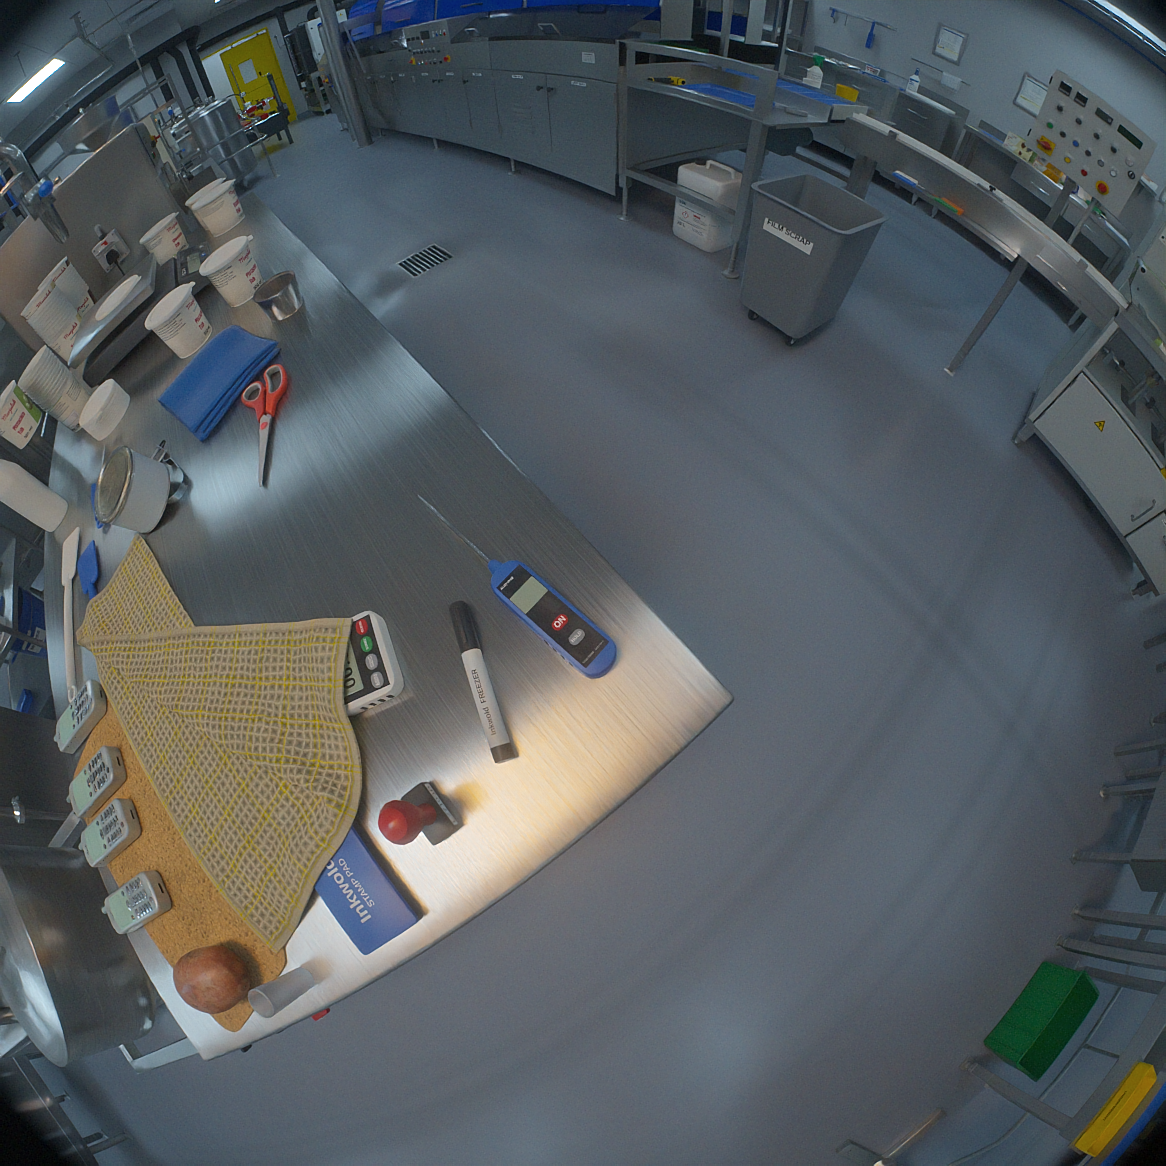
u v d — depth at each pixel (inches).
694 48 60.37
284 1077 27.57
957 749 43.84
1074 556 52.66
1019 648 47.85
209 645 14.87
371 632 14.51
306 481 17.83
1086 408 43.41
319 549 16.59
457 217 86.11
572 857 41.95
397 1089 29.42
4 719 22.45
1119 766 39.14
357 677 13.92
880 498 56.43
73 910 9.36
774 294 58.55
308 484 17.77
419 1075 30.70
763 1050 31.98
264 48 119.87
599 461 58.78
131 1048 8.99
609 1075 31.65
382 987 35.43
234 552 16.67
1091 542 53.56
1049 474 58.63
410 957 11.22
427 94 85.84
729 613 51.13
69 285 22.19
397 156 110.42
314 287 23.77
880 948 35.75
